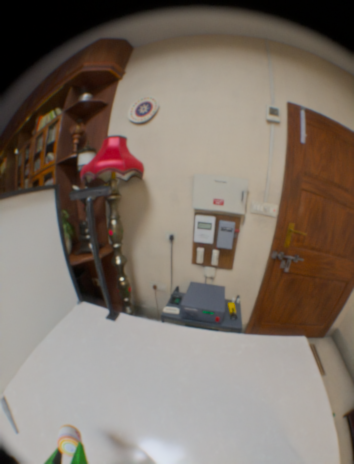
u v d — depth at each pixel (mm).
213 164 909
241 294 1338
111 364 469
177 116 756
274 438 254
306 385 413
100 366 447
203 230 1060
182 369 504
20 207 294
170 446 245
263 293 1256
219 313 950
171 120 776
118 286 1134
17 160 684
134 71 492
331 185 771
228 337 662
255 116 683
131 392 389
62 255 589
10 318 282
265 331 1454
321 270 1069
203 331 687
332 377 926
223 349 601
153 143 876
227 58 398
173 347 592
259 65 395
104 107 690
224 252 1171
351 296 1146
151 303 1563
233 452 231
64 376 353
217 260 1170
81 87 431
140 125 804
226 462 201
